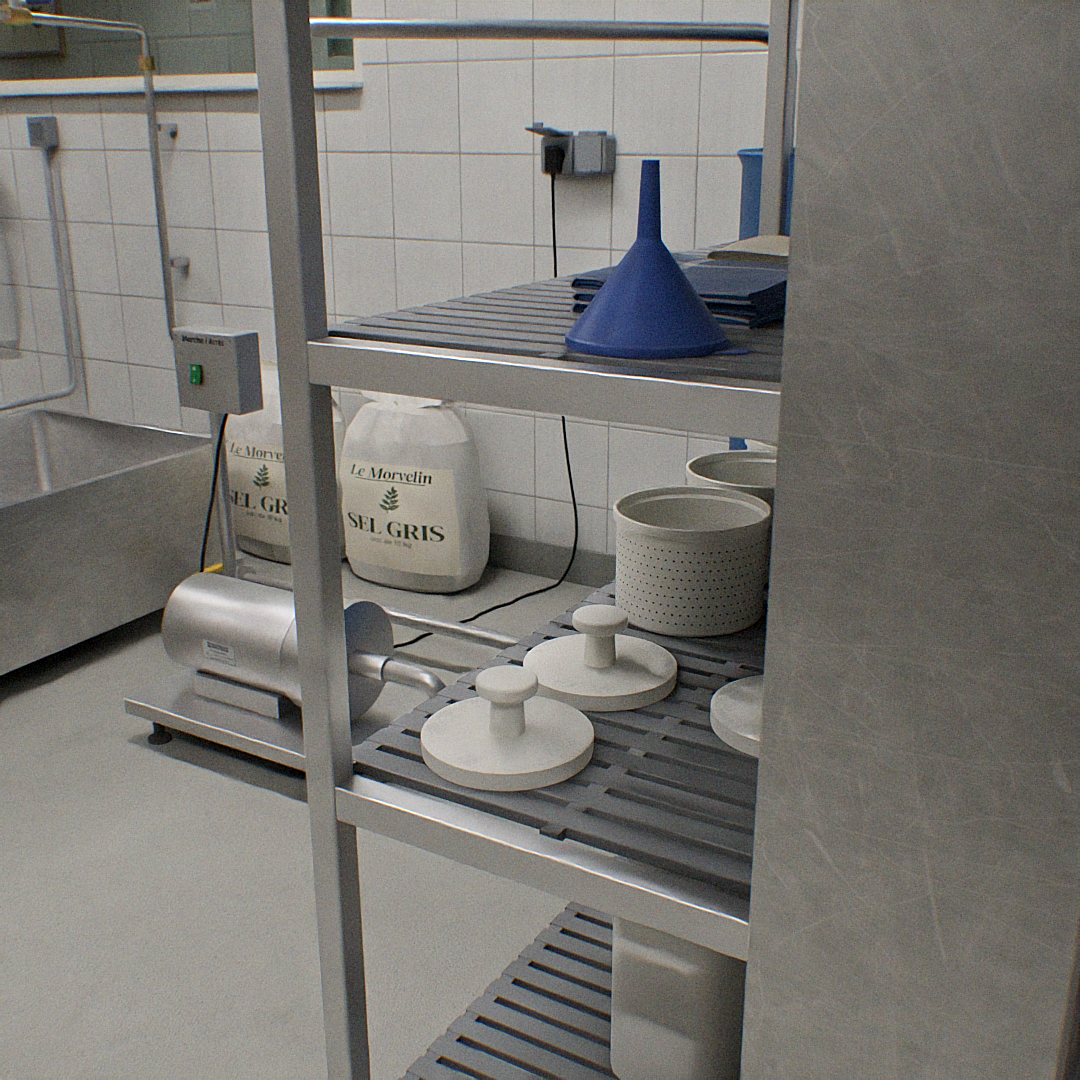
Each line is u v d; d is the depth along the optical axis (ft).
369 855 6.341
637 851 3.105
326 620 3.270
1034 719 1.910
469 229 9.690
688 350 2.745
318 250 3.013
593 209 9.096
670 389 2.556
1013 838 1.981
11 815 6.725
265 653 6.959
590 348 2.784
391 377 2.921
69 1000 5.303
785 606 2.076
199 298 11.383
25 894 6.034
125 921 5.826
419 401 9.554
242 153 10.653
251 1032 5.111
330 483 3.193
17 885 6.106
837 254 1.870
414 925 5.786
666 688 3.915
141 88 10.868
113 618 8.658
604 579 9.896
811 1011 2.274
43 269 12.372
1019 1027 2.067
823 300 1.900
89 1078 4.869
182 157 11.018
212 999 5.304
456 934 5.720
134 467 8.593
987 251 1.759
